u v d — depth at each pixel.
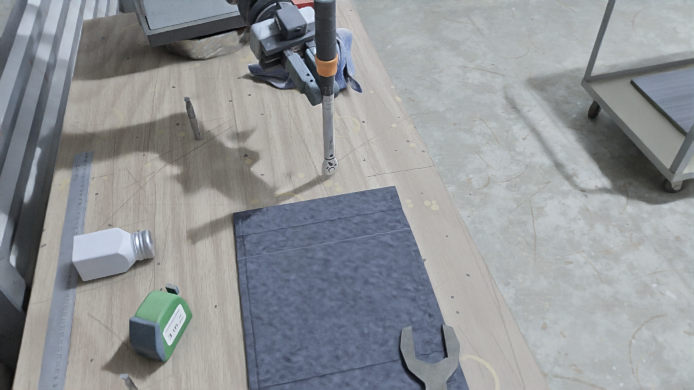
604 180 2.016
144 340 0.626
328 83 0.708
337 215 0.806
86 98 1.039
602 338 1.583
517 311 1.655
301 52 0.771
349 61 1.018
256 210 0.819
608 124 2.232
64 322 0.702
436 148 2.172
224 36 1.097
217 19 1.065
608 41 2.654
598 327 1.608
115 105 1.021
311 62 0.754
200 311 0.707
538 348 1.570
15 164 1.032
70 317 0.707
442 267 0.740
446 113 2.321
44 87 1.233
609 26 2.748
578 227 1.869
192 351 0.669
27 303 0.790
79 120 0.993
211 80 1.065
